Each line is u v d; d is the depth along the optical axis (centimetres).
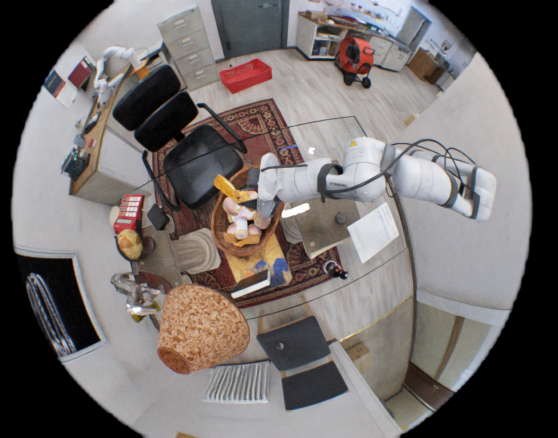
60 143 43.1
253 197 71.2
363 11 86.7
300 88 179.3
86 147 74.9
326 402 50.9
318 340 92.5
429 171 16.7
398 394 85.3
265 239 64.4
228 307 45.7
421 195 18.7
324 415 37.4
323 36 137.6
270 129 168.0
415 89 194.5
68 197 62.6
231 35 144.3
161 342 25.9
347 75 165.9
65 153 54.0
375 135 169.0
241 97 177.0
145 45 90.5
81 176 70.3
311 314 102.8
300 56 194.1
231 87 165.8
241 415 47.9
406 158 18.8
